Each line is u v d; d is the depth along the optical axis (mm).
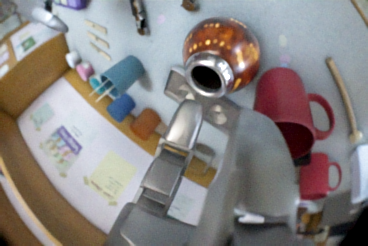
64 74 559
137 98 425
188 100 94
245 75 116
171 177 78
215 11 151
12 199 164
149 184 74
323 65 102
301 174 180
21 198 113
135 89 394
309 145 90
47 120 429
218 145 357
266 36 135
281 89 117
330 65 89
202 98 266
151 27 221
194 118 88
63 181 328
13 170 153
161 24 207
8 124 267
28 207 111
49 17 97
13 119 335
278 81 129
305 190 140
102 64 410
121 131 493
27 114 400
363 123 68
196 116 88
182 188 438
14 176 141
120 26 255
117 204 345
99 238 215
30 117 396
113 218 313
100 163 414
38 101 455
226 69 106
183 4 155
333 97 108
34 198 155
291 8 94
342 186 137
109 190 368
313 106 140
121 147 475
